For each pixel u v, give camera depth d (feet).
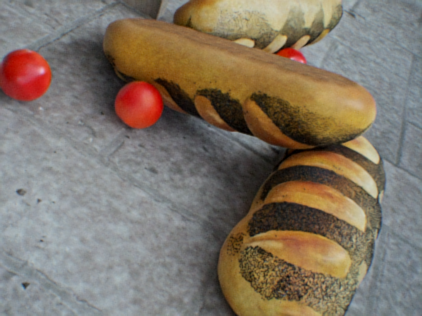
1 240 1.177
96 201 1.361
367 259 1.347
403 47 3.047
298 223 1.270
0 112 1.455
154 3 2.111
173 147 1.630
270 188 1.416
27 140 1.419
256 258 1.212
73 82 1.669
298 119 1.378
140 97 1.527
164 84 1.581
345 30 2.887
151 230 1.362
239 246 1.251
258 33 1.937
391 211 1.834
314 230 1.271
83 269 1.204
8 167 1.330
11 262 1.148
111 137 1.555
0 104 1.476
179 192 1.500
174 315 1.210
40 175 1.351
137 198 1.422
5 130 1.414
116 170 1.467
